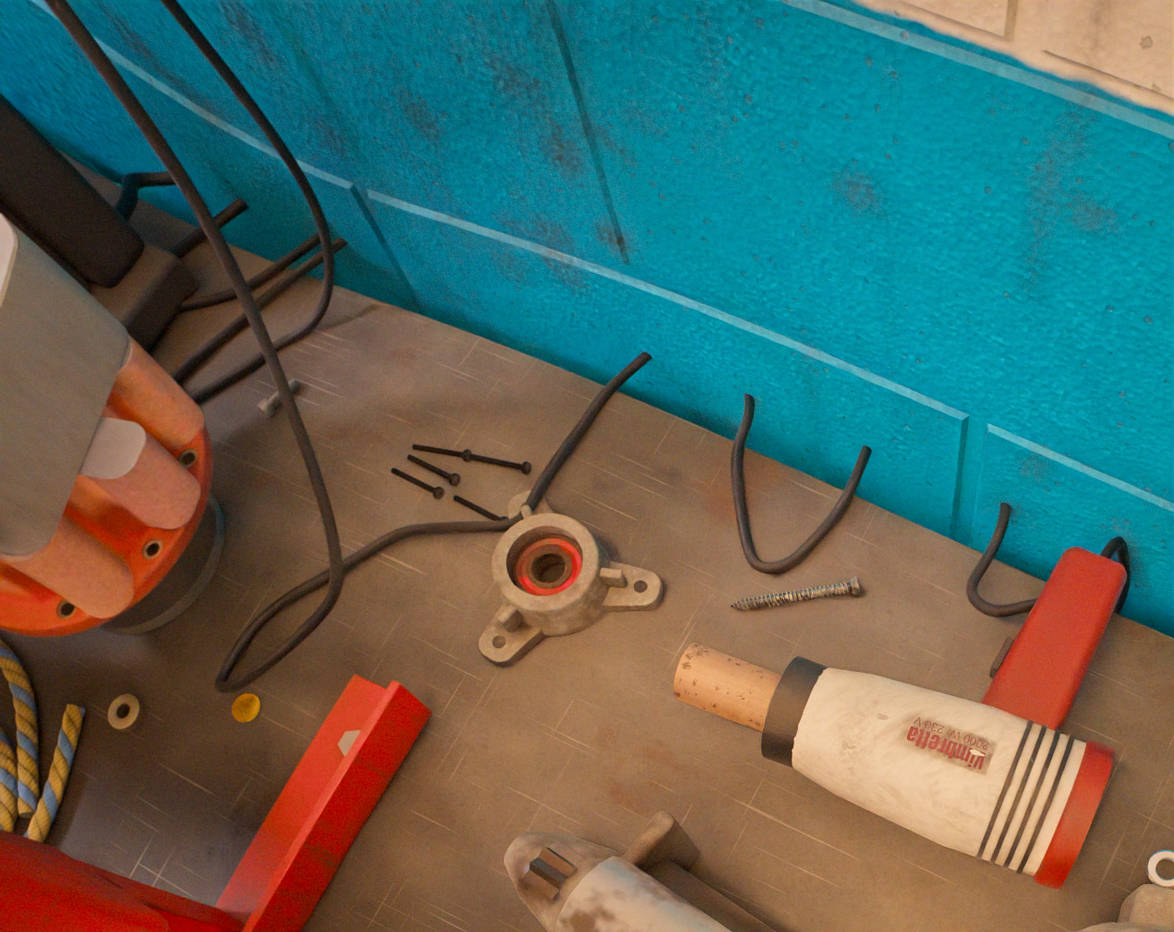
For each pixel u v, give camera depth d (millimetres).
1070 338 501
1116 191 408
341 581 595
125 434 517
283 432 679
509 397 683
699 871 617
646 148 499
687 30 418
